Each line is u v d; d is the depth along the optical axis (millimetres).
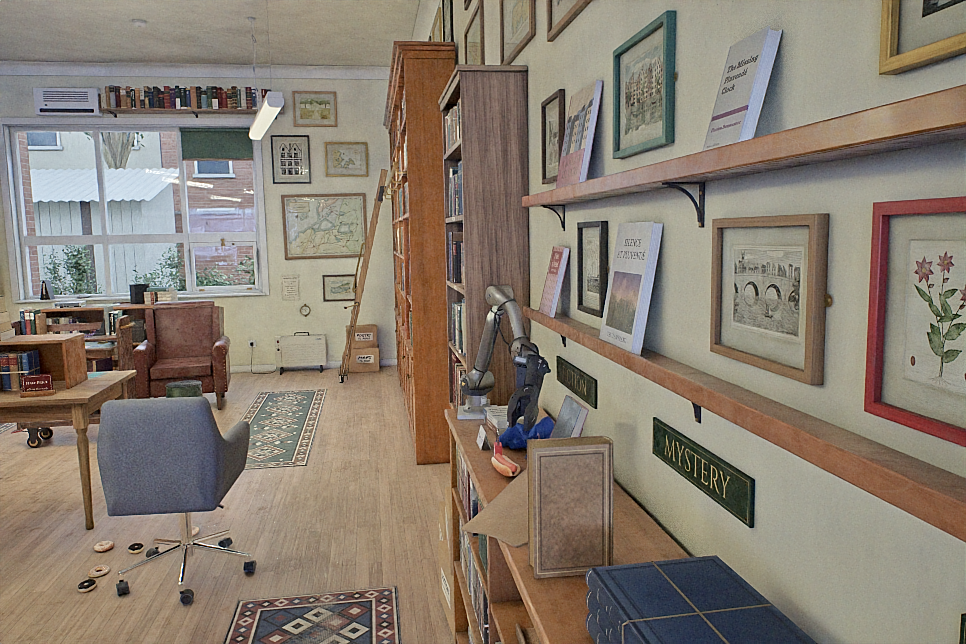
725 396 1090
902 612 866
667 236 1508
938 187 788
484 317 2815
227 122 8154
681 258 1445
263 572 3401
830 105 965
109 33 6726
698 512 1410
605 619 1050
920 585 836
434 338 4860
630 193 1689
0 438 5832
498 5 3264
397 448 5339
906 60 800
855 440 905
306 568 3433
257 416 6363
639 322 1545
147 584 3305
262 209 8318
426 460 4948
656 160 1551
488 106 2725
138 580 3346
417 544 3675
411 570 3391
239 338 8459
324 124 8316
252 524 3974
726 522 1298
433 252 4793
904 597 862
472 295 2798
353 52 7600
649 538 1487
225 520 4039
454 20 4824
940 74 779
